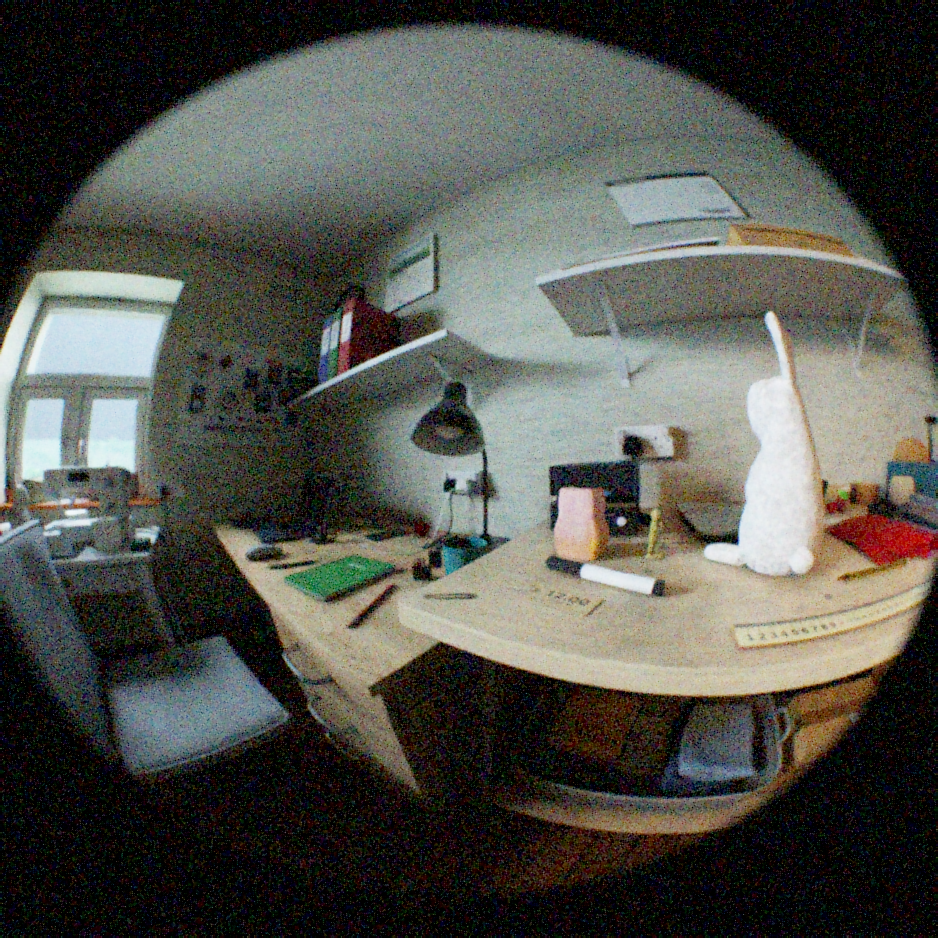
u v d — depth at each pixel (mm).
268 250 1118
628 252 366
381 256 1240
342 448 1386
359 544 795
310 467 1554
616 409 657
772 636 80
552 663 147
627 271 379
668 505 582
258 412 1273
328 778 315
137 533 598
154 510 809
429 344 685
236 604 1074
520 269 786
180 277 773
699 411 530
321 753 429
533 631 176
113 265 389
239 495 1192
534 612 205
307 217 942
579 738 305
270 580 477
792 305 277
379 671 246
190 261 784
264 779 236
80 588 231
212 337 1025
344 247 1281
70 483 332
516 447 830
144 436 925
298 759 374
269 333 1300
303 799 210
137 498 774
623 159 457
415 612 220
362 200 909
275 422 1312
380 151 590
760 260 210
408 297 1068
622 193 505
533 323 778
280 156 458
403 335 1112
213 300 979
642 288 425
